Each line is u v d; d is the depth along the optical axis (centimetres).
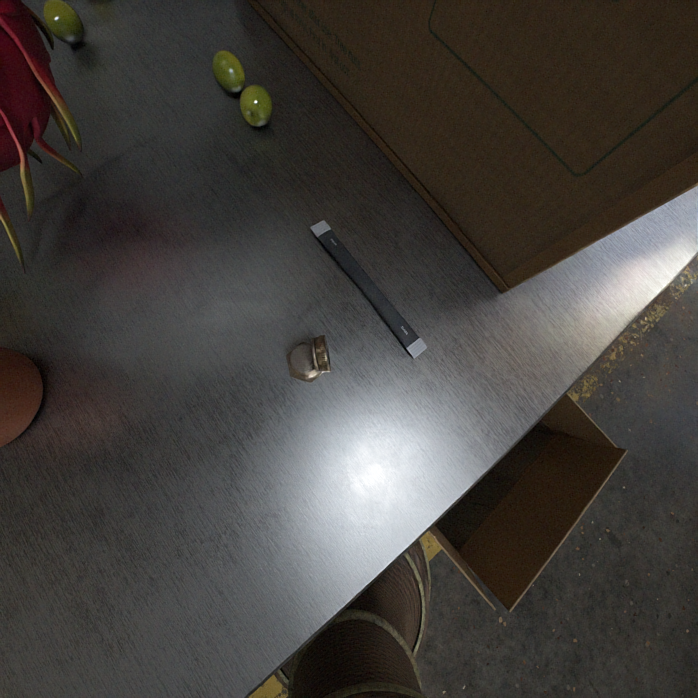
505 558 47.2
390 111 16.4
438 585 82.8
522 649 80.4
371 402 15.2
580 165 10.2
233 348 15.2
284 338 15.6
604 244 19.1
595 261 18.7
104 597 12.1
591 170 10.0
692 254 19.7
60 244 15.7
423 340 16.2
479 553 51.4
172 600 12.3
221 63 17.3
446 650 78.9
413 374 15.7
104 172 17.1
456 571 84.1
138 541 12.7
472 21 10.3
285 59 20.6
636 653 82.5
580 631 82.8
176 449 13.8
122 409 14.0
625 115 8.4
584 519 90.8
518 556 46.0
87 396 14.0
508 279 16.3
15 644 11.3
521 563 44.7
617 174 9.4
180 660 11.8
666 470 97.2
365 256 17.2
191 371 14.7
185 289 15.7
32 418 13.1
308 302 16.2
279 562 13.0
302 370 12.5
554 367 16.6
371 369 15.6
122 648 11.7
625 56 7.7
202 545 12.9
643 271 18.9
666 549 90.7
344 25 15.4
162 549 12.7
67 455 13.3
